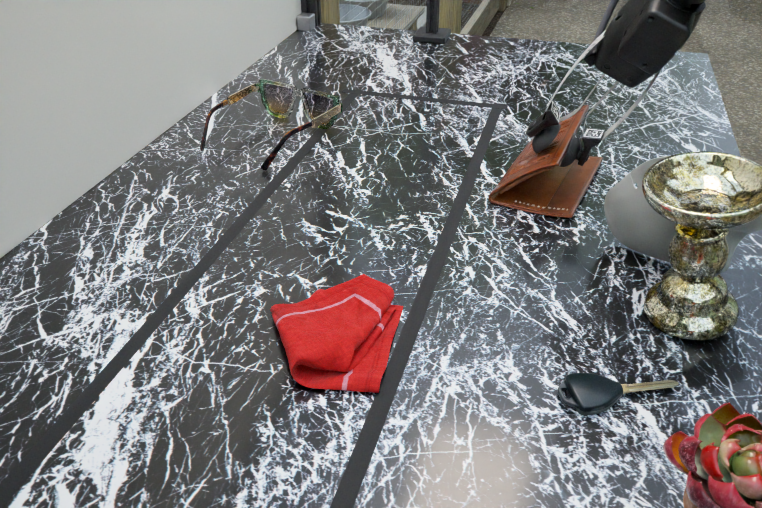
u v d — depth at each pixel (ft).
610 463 1.580
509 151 2.916
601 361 1.858
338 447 1.622
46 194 2.432
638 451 1.608
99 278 2.179
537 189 2.621
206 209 2.530
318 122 2.882
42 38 2.303
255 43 3.827
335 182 2.696
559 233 2.386
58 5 2.351
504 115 3.231
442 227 2.421
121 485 1.536
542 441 1.634
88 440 1.642
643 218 2.082
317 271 2.206
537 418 1.693
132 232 2.402
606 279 2.164
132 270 2.215
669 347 1.903
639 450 1.611
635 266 2.221
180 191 2.642
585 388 1.719
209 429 1.668
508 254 2.281
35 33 2.270
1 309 2.053
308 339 1.813
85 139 2.586
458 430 1.663
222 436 1.650
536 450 1.612
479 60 3.871
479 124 3.147
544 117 2.486
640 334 1.948
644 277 2.172
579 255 2.274
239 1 3.577
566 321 1.997
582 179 2.656
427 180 2.707
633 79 2.157
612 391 1.717
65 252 2.301
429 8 4.082
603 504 1.491
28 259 2.268
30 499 1.507
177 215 2.495
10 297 2.101
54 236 2.383
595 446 1.621
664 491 1.517
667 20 1.864
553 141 2.559
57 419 1.697
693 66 3.775
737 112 9.487
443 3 9.288
